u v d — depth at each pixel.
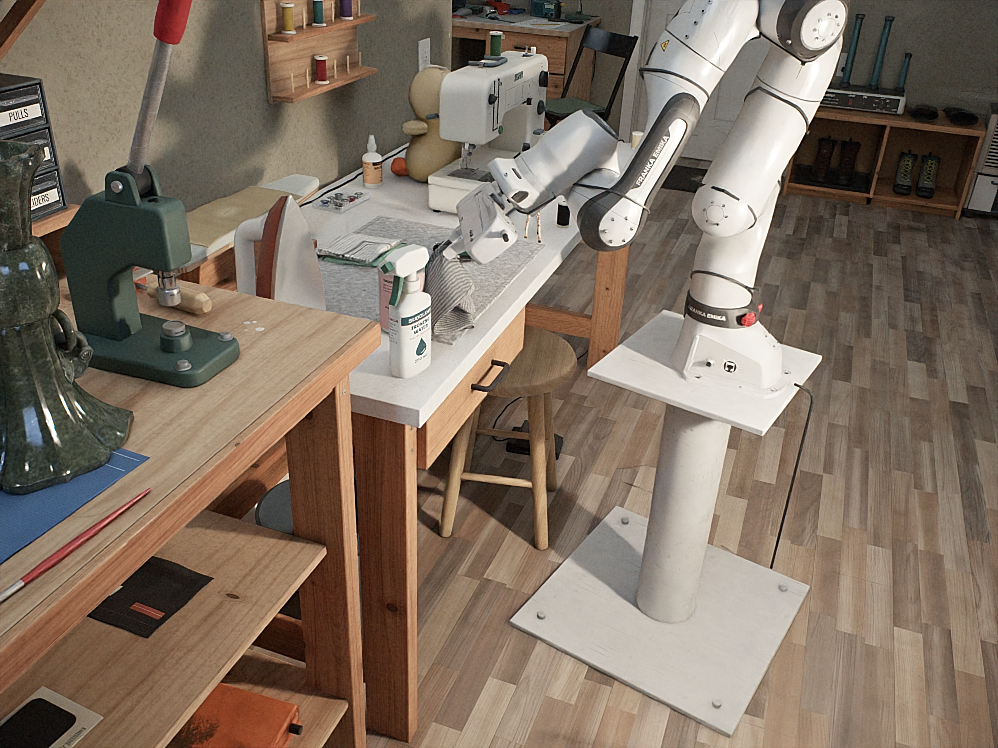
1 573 0.747
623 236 1.352
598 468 2.478
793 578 2.119
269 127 1.908
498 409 2.727
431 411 1.330
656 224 4.245
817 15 1.238
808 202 4.639
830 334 3.282
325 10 1.995
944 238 4.244
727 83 5.015
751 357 1.597
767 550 2.204
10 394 0.824
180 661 1.136
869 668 1.884
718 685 1.811
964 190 4.415
